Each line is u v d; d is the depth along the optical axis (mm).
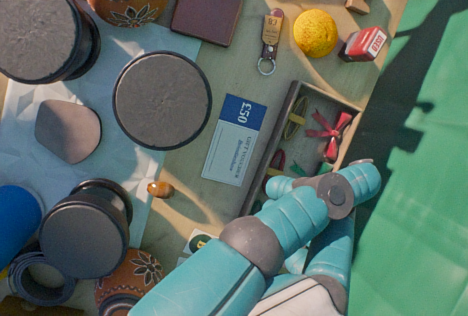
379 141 638
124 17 328
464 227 388
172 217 482
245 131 472
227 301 72
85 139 405
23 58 277
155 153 451
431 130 521
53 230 327
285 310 75
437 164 479
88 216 332
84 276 350
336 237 105
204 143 464
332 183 102
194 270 79
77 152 407
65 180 430
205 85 328
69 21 279
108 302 367
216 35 414
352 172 109
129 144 439
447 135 485
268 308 76
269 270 85
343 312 83
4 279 444
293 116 465
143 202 465
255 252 84
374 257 544
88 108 398
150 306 73
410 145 552
